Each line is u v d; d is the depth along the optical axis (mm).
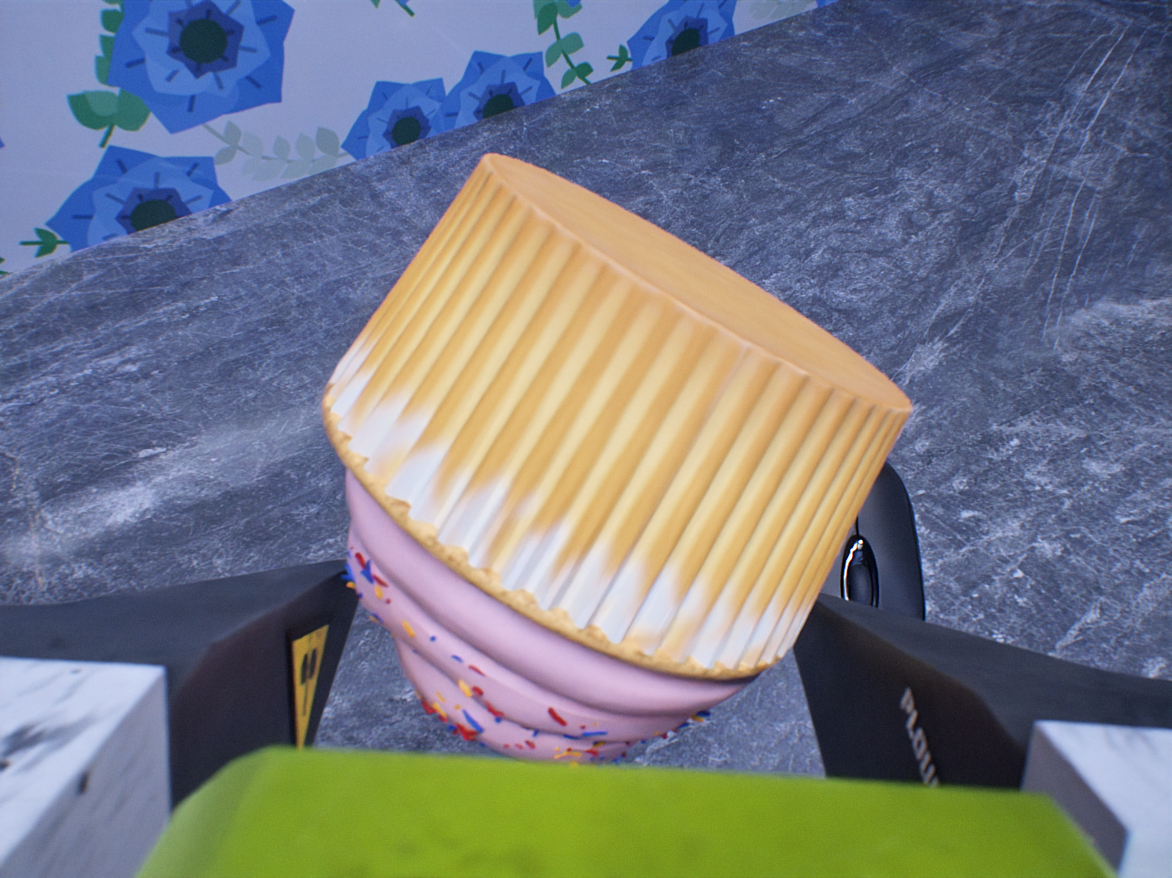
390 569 96
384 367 95
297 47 505
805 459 89
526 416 86
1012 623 397
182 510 418
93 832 54
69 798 51
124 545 406
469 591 91
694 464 86
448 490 89
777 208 557
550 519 85
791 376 84
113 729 55
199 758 70
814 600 106
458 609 92
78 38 446
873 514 384
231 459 435
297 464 435
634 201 557
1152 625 398
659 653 91
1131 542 423
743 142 595
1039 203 566
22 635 70
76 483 425
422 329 94
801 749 361
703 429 85
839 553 378
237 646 76
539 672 92
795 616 101
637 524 86
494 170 95
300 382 465
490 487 87
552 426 85
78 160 483
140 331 482
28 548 404
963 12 698
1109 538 424
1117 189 576
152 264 512
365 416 97
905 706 86
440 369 90
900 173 580
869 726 95
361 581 105
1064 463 449
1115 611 402
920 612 377
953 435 457
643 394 84
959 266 531
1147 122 620
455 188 559
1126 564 416
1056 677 81
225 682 74
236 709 77
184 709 66
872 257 533
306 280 508
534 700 97
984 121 616
